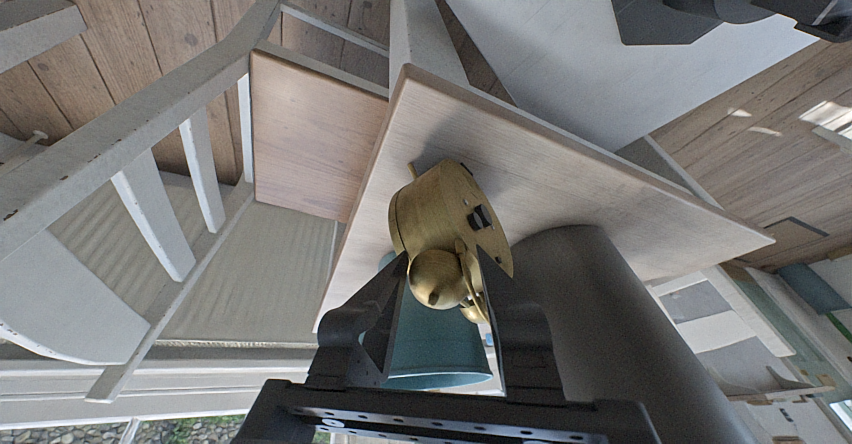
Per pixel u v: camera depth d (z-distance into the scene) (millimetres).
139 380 767
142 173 304
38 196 201
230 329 831
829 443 1329
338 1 711
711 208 363
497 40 306
